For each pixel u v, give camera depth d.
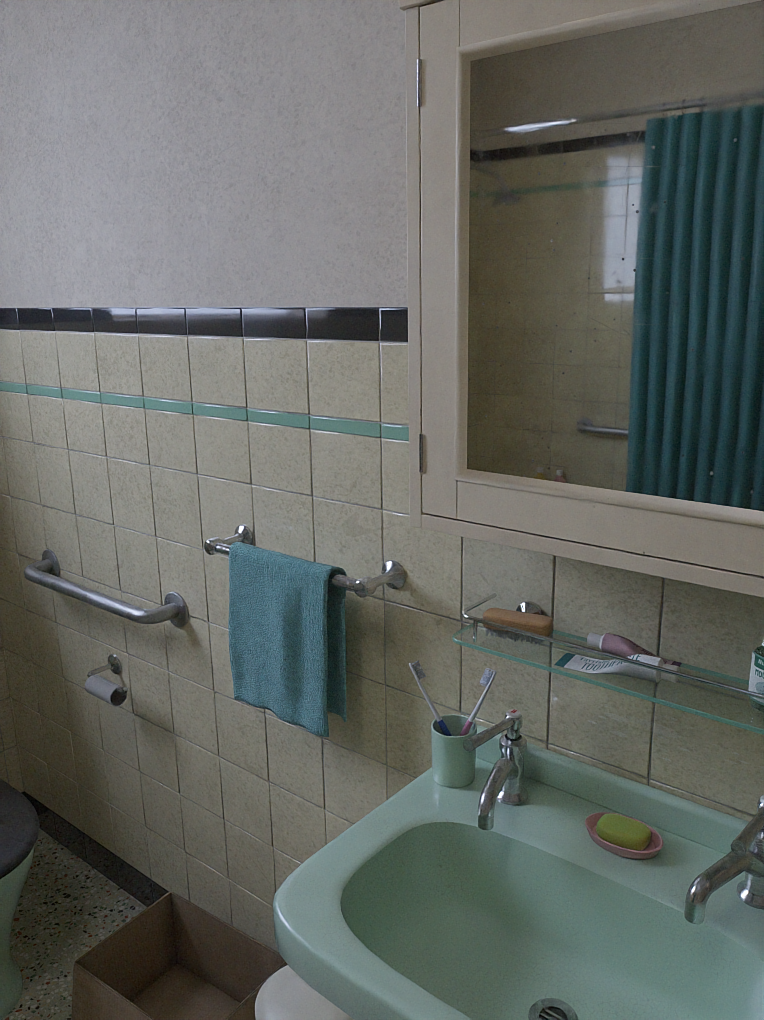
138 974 1.868
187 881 1.994
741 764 1.056
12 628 2.302
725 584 0.869
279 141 1.332
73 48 1.612
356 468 1.365
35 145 1.761
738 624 1.021
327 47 1.234
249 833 1.787
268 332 1.427
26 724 2.378
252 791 1.743
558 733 1.224
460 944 1.118
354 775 1.529
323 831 1.622
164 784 1.963
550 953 1.092
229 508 1.594
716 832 1.073
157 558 1.783
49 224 1.789
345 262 1.299
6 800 1.853
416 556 1.324
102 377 1.769
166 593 1.789
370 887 1.085
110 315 1.705
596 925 1.059
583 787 1.189
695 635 1.059
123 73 1.535
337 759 1.550
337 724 1.529
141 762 2.009
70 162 1.695
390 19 1.157
